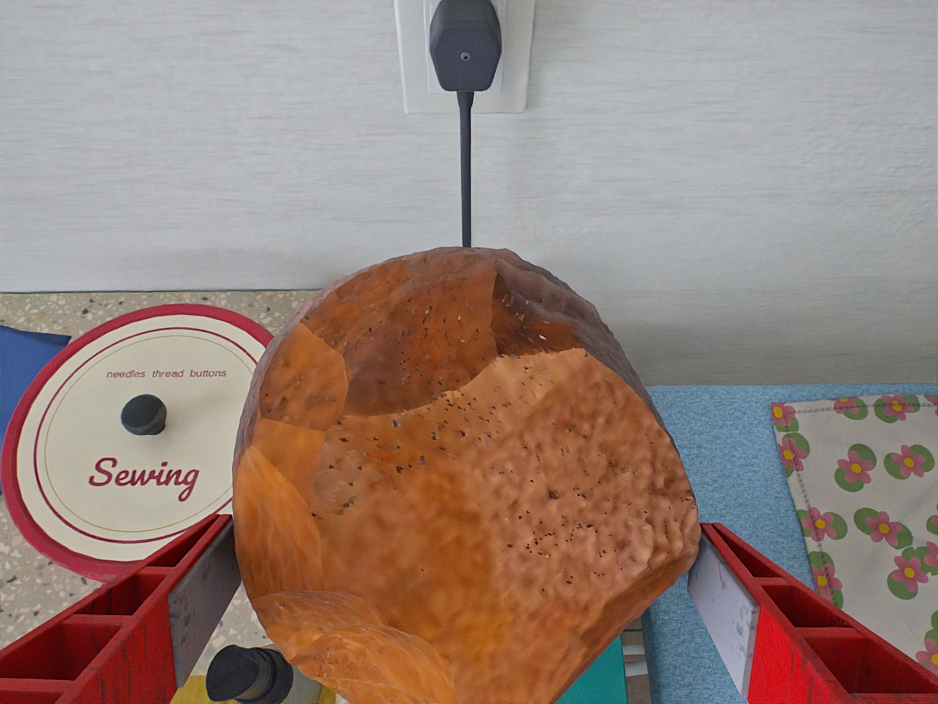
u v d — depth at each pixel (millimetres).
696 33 371
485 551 96
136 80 390
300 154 441
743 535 492
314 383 95
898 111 419
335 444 87
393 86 397
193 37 367
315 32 366
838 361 696
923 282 578
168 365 451
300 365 100
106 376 446
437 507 91
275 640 111
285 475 89
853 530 492
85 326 547
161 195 471
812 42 377
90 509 403
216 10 354
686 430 531
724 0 354
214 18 358
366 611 92
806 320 627
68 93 396
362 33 367
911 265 557
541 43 375
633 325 629
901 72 394
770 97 409
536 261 544
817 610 96
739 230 515
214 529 115
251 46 373
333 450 87
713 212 497
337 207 485
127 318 468
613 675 356
